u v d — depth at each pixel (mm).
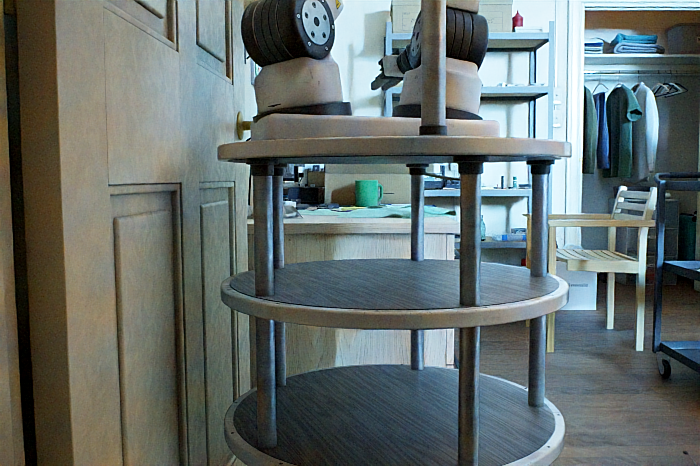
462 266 903
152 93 911
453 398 1221
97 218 734
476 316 880
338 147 859
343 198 2434
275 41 1085
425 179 4404
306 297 970
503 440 1024
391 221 1613
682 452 2035
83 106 699
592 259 3259
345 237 1587
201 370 1153
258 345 989
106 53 758
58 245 655
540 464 964
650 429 2227
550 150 935
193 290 1107
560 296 987
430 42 977
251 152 935
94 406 723
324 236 1587
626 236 5151
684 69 5458
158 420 948
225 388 1354
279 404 1196
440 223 1571
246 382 1532
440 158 990
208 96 1206
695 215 5280
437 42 976
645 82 5493
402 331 1603
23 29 639
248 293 1006
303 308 899
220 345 1314
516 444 1007
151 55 907
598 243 5607
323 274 1199
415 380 1332
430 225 1572
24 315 925
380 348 1607
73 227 676
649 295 4729
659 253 2787
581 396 2575
